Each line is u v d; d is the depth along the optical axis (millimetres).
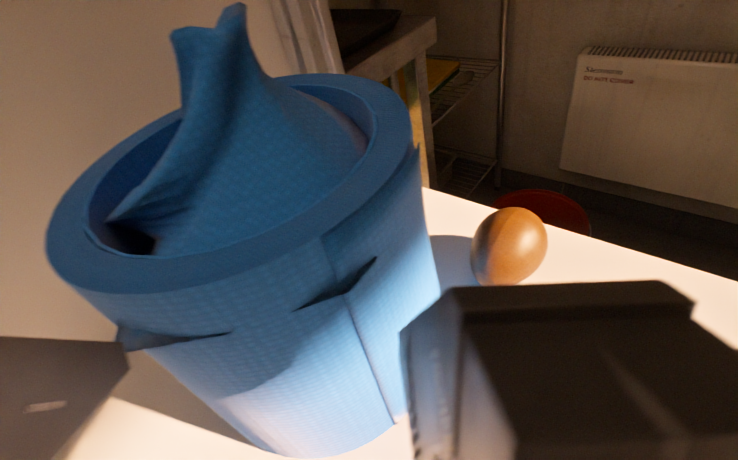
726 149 985
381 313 189
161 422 299
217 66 173
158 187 175
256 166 180
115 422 307
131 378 335
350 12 716
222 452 274
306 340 168
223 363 168
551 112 1311
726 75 895
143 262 149
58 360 101
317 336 170
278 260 136
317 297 156
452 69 1217
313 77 259
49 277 292
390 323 199
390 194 161
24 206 268
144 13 288
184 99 183
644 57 978
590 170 1253
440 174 1375
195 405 304
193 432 289
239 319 148
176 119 268
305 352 173
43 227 280
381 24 605
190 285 134
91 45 269
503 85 1327
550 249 350
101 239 183
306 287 150
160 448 284
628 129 1102
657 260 320
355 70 550
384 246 169
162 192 178
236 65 183
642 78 1003
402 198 171
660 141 1070
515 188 1610
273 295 145
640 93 1027
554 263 338
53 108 264
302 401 200
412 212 186
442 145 1720
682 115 999
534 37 1196
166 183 175
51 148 269
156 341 155
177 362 175
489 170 1500
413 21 657
